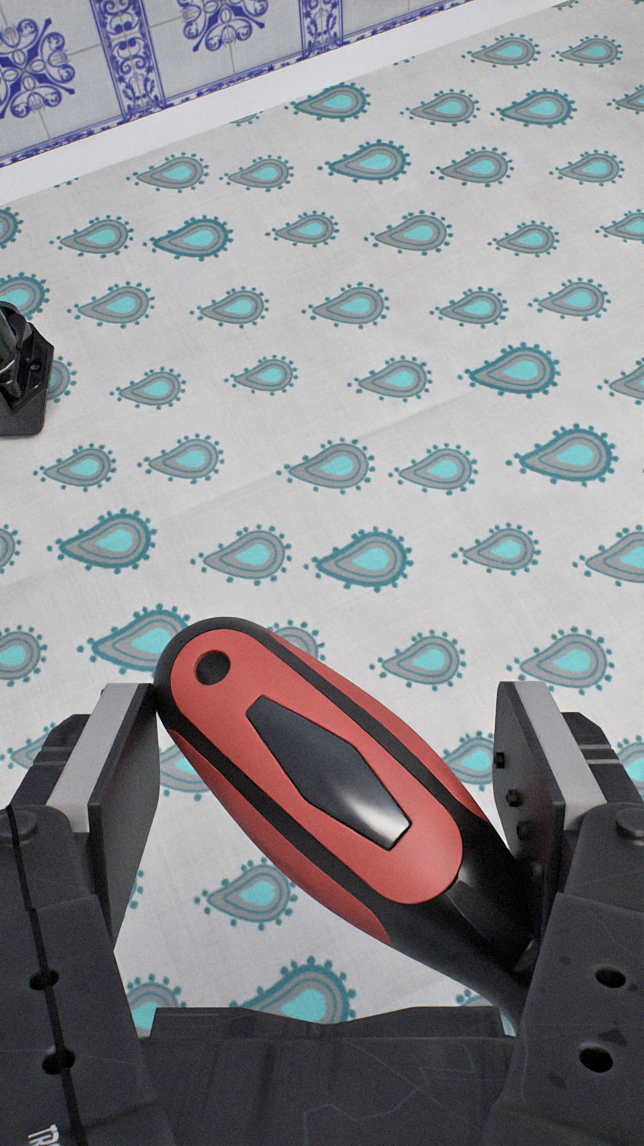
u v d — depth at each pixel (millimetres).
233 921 359
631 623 402
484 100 540
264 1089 74
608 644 399
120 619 414
